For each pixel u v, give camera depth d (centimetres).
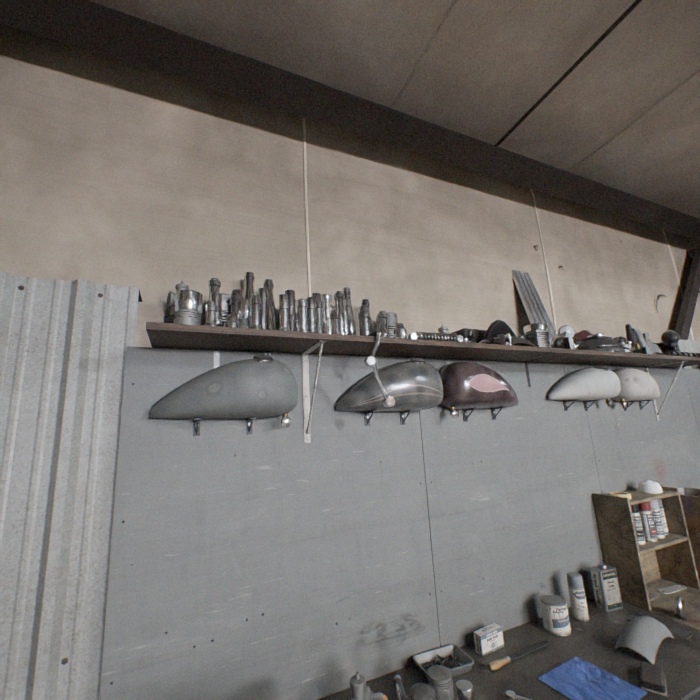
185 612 120.2
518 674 137.8
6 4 133.6
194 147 176.7
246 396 126.9
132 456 123.3
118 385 131.1
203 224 170.0
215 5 156.5
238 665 123.1
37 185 146.1
